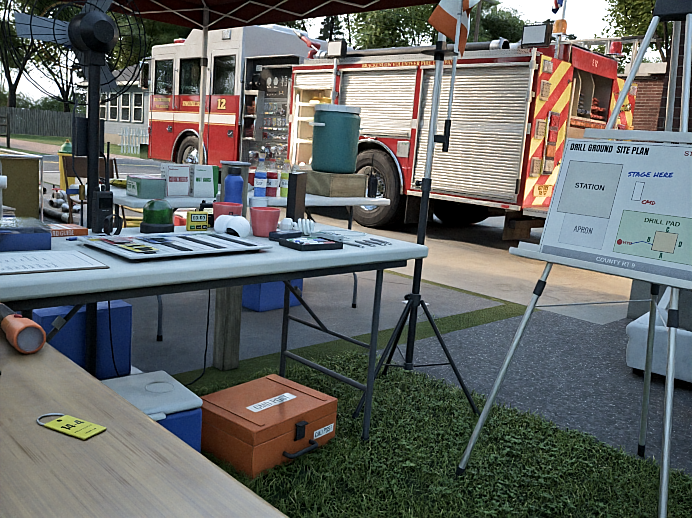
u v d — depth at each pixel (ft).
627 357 11.016
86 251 5.697
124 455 2.216
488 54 23.443
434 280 17.965
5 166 20.927
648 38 6.523
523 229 24.383
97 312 8.833
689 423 9.219
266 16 18.562
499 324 13.820
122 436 2.351
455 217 32.161
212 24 20.525
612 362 11.787
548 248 6.823
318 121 13.542
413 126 25.950
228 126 35.085
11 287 4.448
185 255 5.877
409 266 19.806
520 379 10.489
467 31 8.820
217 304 9.789
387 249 7.176
